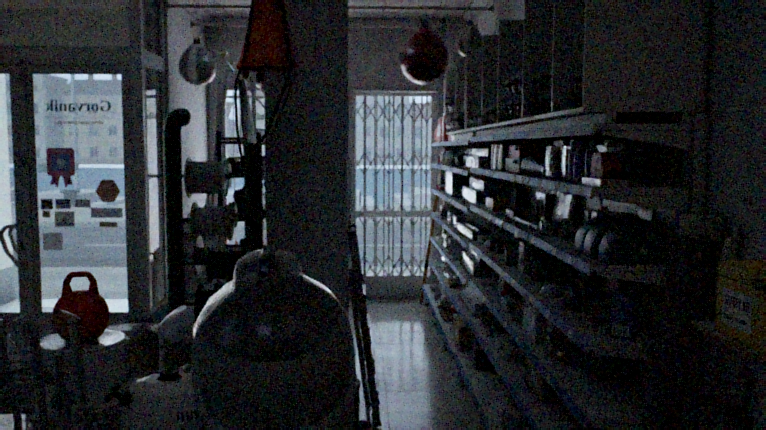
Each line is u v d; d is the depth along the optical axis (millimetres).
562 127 2989
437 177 8809
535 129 3457
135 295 6282
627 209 3248
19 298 6266
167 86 6826
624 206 3285
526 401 3783
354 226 5103
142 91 6110
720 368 2503
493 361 4547
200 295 4462
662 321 2568
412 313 8202
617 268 2635
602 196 2613
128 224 6223
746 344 1883
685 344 2483
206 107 8486
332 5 4549
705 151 2585
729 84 2444
